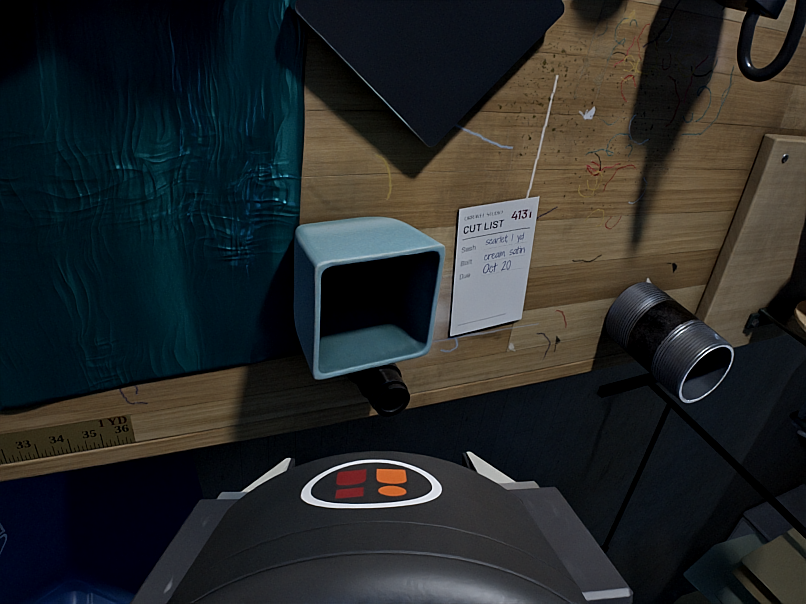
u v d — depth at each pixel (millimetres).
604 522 3039
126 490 1175
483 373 607
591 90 475
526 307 580
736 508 3807
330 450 1936
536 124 473
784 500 3993
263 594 70
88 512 1006
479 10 385
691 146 552
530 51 436
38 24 305
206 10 337
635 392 2472
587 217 548
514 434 2283
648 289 616
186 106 363
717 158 576
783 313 721
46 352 411
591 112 486
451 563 73
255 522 93
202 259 423
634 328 598
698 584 2052
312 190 429
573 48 447
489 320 567
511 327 587
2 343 394
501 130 463
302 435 1852
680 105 520
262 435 536
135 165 370
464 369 593
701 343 547
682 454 2985
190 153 380
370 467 107
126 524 1095
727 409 2929
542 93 459
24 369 410
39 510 1006
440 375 584
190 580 84
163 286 422
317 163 420
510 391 2132
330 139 414
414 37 378
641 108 504
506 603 71
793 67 550
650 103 505
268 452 1835
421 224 482
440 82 403
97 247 387
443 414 2056
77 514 975
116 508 1100
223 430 515
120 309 418
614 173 532
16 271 372
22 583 900
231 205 410
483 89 419
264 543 83
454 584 71
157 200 388
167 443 499
